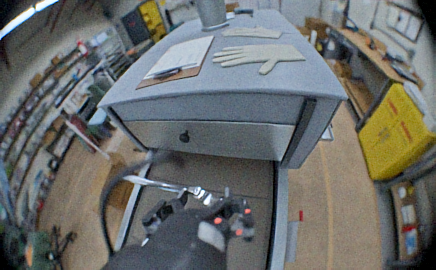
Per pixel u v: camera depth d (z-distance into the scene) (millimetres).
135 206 549
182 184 566
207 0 454
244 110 306
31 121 1579
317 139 315
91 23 2967
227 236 123
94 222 1365
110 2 3023
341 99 192
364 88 1341
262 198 463
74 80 2983
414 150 359
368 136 977
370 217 718
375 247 533
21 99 1189
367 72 1331
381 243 513
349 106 1511
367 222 711
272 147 384
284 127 306
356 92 1340
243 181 518
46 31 1463
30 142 1654
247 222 122
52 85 2218
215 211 142
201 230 90
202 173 576
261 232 398
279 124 306
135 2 3175
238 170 548
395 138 566
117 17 3593
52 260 453
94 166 2018
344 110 1499
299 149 370
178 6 3230
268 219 416
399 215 443
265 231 396
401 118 486
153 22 5674
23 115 1333
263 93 256
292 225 496
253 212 444
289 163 450
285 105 263
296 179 1225
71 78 2859
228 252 383
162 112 381
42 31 1331
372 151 897
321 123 268
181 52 447
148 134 503
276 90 231
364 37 1124
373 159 871
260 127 329
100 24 3357
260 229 404
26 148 1517
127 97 358
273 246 358
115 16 3536
